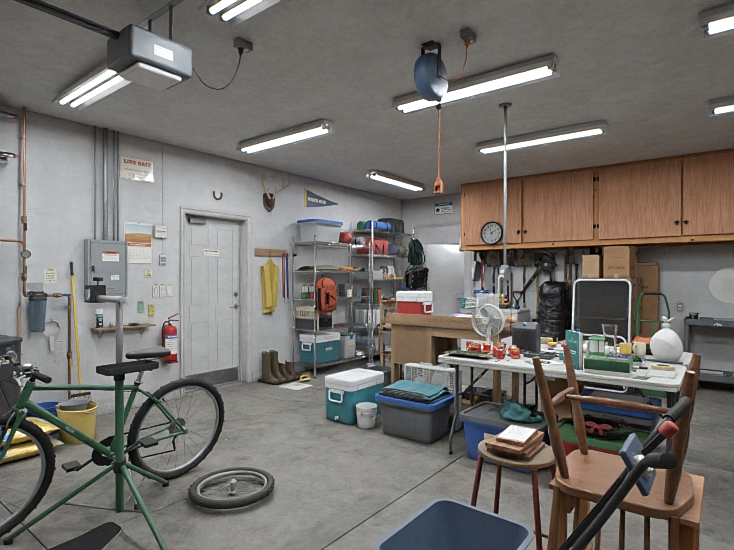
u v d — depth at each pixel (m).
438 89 2.819
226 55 2.983
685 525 1.379
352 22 2.596
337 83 3.415
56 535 2.350
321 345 6.241
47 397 4.088
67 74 3.257
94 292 2.556
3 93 3.590
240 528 2.427
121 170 4.581
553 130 4.447
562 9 2.462
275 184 6.150
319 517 2.542
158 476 2.928
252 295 5.860
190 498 2.656
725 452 3.486
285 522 2.489
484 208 6.820
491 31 2.687
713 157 5.153
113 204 4.499
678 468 1.360
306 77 3.313
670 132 4.533
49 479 2.430
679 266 5.912
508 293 7.183
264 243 6.008
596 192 5.920
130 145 4.652
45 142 4.068
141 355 2.716
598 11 2.478
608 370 2.734
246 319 5.785
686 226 5.309
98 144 4.414
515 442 1.795
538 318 6.940
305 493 2.826
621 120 4.195
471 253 7.660
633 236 5.639
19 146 3.917
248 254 5.789
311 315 6.617
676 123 4.268
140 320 4.740
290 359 6.374
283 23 2.606
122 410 2.416
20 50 2.908
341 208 7.201
